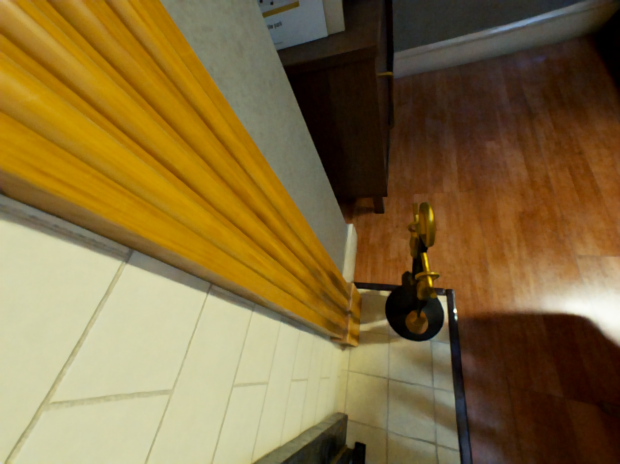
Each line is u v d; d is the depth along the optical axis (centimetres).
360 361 66.5
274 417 33.1
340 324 52.2
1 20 9.0
